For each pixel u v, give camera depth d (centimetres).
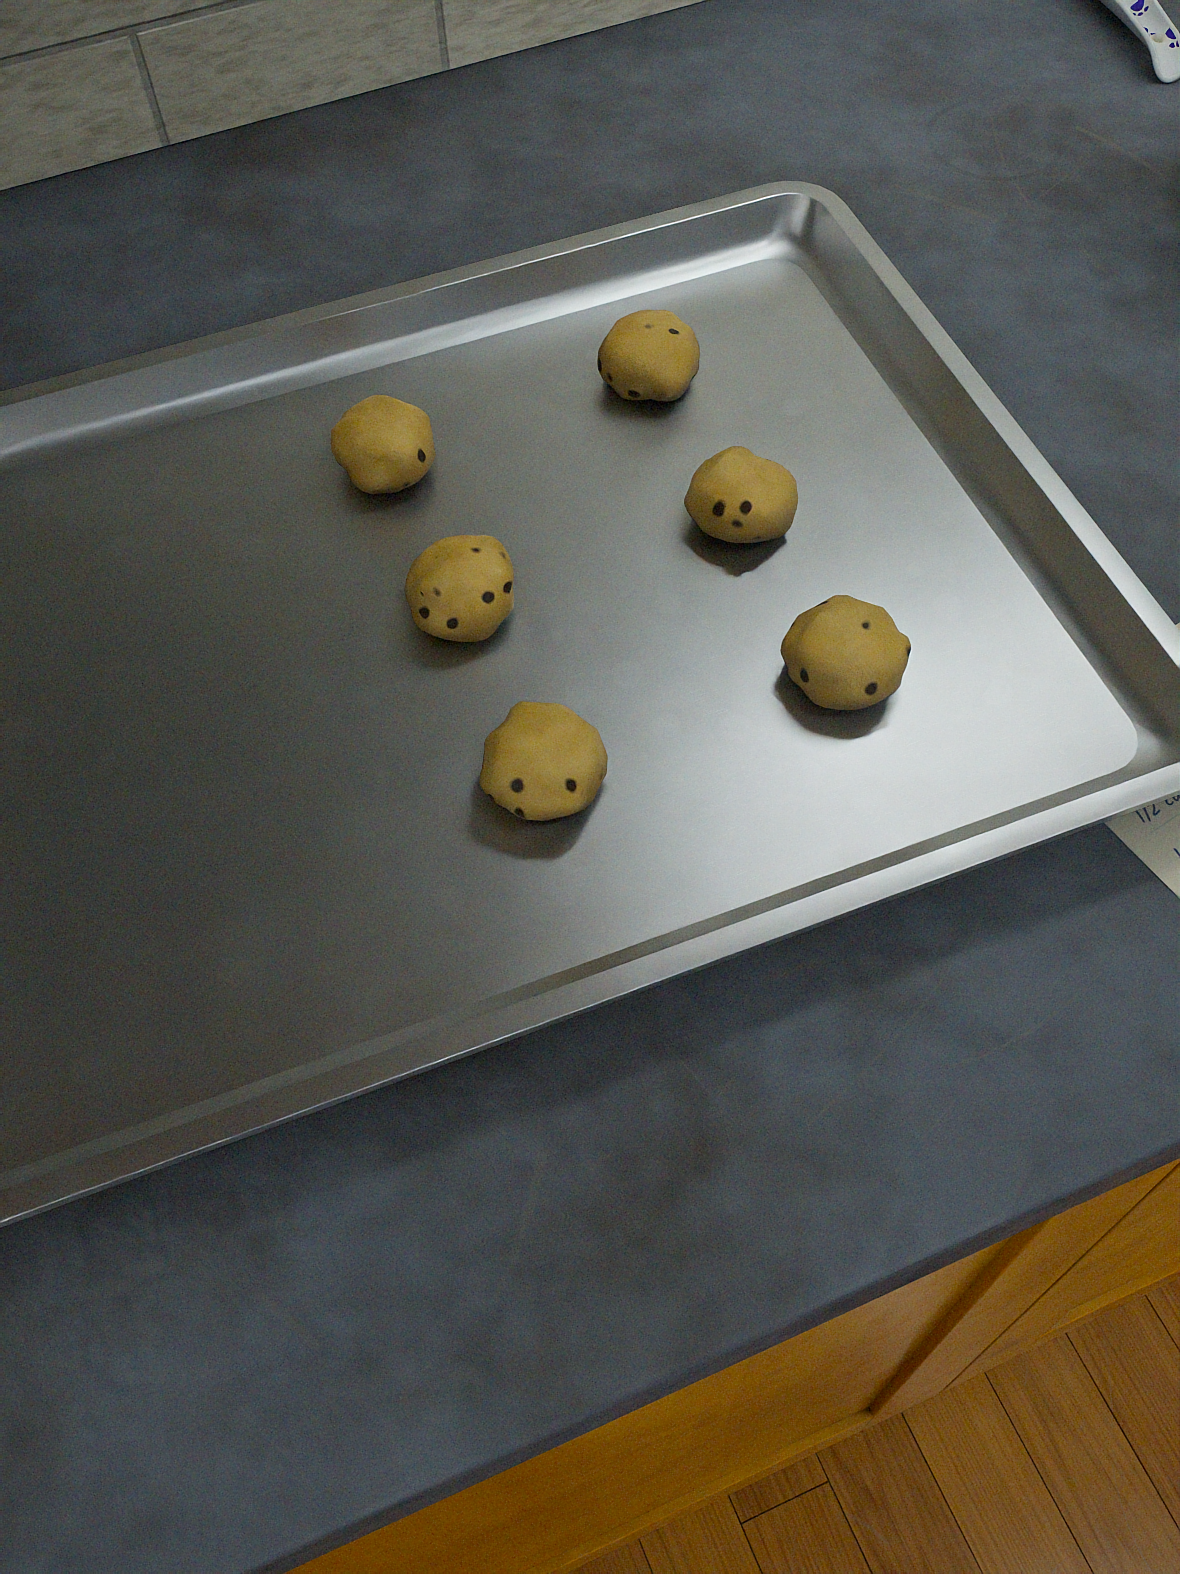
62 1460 39.5
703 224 63.9
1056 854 48.6
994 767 50.0
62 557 56.7
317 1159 43.8
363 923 47.6
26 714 52.7
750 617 54.0
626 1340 40.7
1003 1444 121.9
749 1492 120.6
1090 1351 125.7
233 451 59.6
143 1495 38.9
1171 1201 73.8
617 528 56.6
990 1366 113.0
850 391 60.3
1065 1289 88.1
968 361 58.0
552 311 63.4
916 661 52.6
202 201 69.4
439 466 58.7
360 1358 40.6
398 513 57.4
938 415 58.7
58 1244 42.6
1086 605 52.9
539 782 47.5
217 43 68.7
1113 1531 118.2
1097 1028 45.2
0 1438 39.8
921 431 58.9
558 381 61.2
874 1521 119.1
